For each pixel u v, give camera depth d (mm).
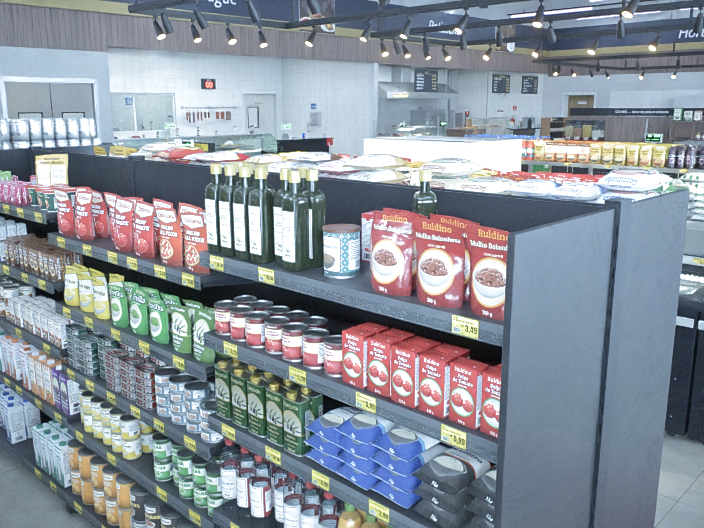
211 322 2207
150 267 2315
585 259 1510
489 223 1837
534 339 1390
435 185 2227
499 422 1367
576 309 1515
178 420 2407
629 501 1974
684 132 11246
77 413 3089
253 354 1988
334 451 1865
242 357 2029
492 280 1416
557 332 1463
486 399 1466
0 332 3576
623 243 1625
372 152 7660
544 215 1722
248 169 1939
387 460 1727
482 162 6945
